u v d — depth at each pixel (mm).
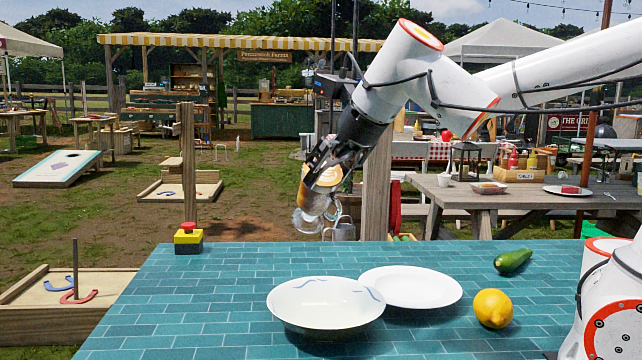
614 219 3187
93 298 2748
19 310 2254
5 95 9057
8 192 5418
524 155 4369
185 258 1286
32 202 4998
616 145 4910
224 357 823
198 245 1311
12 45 10646
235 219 4538
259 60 10692
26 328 2274
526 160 2721
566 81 681
